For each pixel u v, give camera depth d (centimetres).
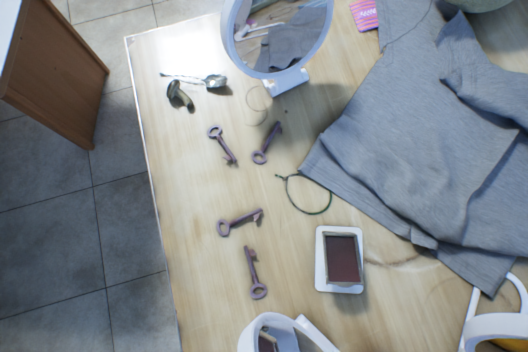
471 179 56.8
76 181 140.3
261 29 50.9
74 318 125.8
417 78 62.9
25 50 105.9
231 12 46.9
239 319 53.3
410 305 52.6
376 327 52.0
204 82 64.4
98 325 124.7
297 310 53.2
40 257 132.5
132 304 126.1
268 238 56.5
